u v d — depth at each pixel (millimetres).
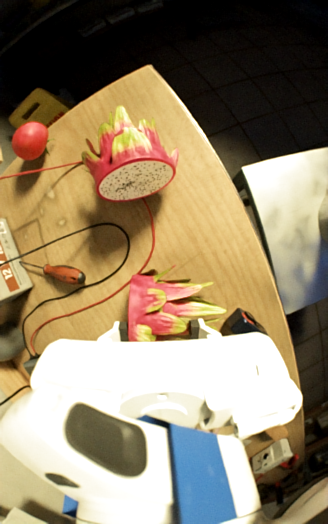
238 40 814
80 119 259
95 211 279
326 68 699
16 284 285
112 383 121
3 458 191
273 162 393
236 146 1014
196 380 123
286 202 404
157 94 234
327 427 898
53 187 285
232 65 890
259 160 1005
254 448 317
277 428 258
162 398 103
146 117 244
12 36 352
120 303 297
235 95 944
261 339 155
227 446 59
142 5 586
